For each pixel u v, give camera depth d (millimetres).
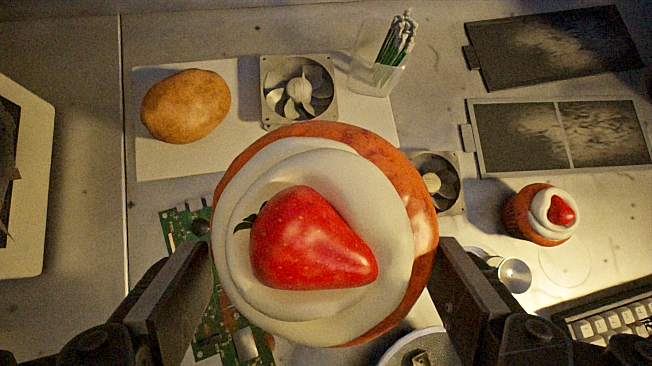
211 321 352
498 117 451
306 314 81
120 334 67
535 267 409
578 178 446
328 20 461
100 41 415
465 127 440
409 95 447
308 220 75
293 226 74
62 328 336
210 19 440
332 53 444
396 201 86
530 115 458
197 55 425
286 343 356
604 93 485
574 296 405
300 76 409
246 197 87
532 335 66
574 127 462
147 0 411
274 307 81
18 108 321
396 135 426
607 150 459
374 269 83
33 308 337
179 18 435
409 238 83
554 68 482
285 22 452
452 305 93
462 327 86
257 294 83
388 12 475
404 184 96
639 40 517
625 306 388
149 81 405
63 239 356
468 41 479
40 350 329
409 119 438
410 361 353
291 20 454
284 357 353
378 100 435
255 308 84
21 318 334
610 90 487
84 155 379
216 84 361
